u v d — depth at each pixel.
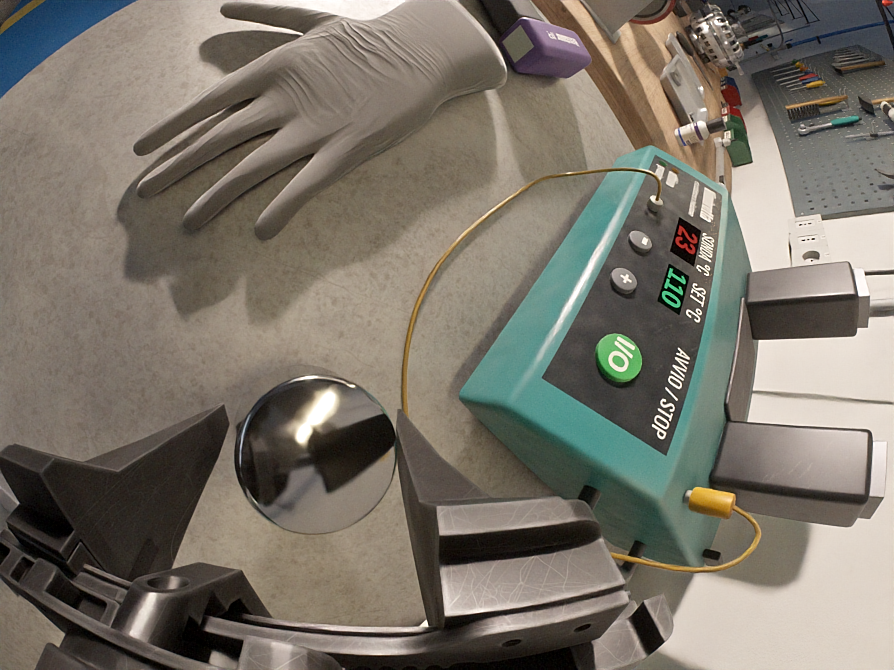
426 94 0.180
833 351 0.351
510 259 0.246
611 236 0.222
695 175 0.275
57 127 0.084
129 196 0.116
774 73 1.070
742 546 0.302
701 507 0.149
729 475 0.179
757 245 0.612
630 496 0.155
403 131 0.180
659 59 0.543
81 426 0.101
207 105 0.122
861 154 0.435
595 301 0.195
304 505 0.103
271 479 0.098
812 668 0.126
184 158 0.119
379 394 0.190
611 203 0.252
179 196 0.131
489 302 0.234
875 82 0.442
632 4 0.337
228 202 0.137
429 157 0.211
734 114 0.922
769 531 0.287
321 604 0.161
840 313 0.186
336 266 0.178
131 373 0.119
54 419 0.092
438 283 0.213
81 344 0.104
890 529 0.152
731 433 0.198
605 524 0.235
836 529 0.215
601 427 0.161
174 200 0.130
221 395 0.144
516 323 0.217
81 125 0.093
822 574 0.196
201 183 0.137
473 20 0.190
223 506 0.139
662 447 0.156
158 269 0.127
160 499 0.075
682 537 0.171
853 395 0.289
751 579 0.263
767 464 0.163
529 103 0.269
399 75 0.169
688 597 0.305
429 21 0.175
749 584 0.261
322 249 0.174
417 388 0.203
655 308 0.195
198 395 0.137
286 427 0.101
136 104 0.110
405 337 0.200
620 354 0.175
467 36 0.189
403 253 0.200
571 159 0.297
